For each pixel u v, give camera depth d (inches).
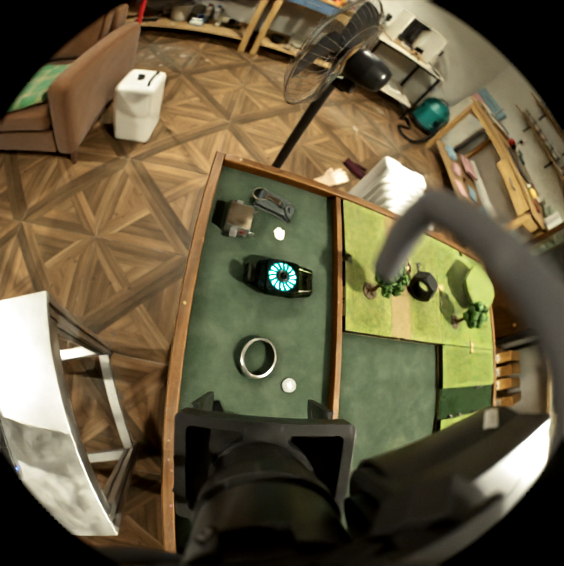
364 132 84.78
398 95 92.69
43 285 38.47
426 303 25.90
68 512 10.12
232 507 2.75
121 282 44.74
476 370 26.60
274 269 20.38
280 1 56.77
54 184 43.55
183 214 52.73
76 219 44.08
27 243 38.60
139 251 47.50
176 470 5.30
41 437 11.54
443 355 24.92
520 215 57.84
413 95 106.09
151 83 41.05
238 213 20.73
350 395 20.87
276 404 18.68
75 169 46.24
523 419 2.51
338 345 20.88
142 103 42.77
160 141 55.67
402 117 99.31
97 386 38.05
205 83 66.76
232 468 4.03
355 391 21.13
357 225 25.31
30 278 37.55
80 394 36.34
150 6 64.36
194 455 5.90
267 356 19.53
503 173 62.92
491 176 88.62
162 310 46.20
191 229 52.45
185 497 5.13
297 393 19.46
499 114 78.73
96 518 10.93
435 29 66.94
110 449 35.32
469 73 82.12
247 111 68.07
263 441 5.67
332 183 69.32
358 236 24.92
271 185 24.13
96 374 38.60
